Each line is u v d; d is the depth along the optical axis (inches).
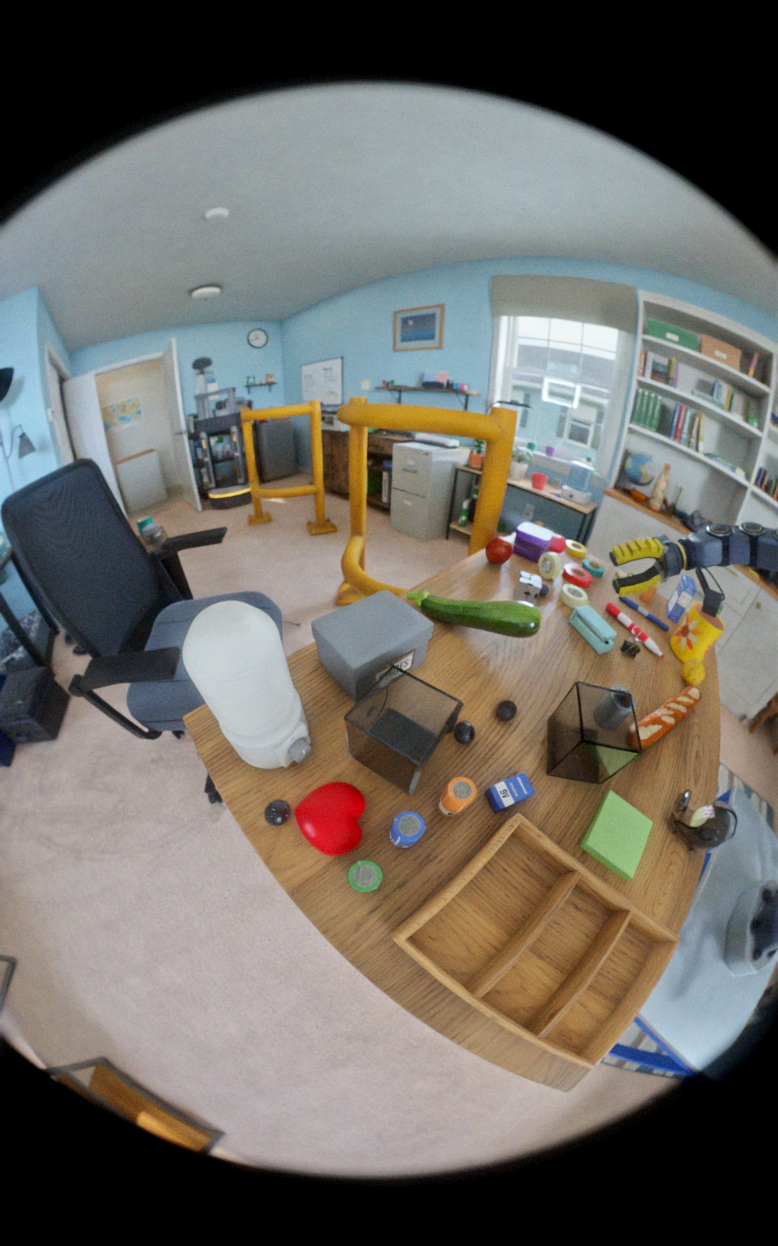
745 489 26.90
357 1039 12.57
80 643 18.42
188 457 101.70
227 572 78.90
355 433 45.81
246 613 8.29
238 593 38.67
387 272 58.82
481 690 14.64
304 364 117.19
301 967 19.87
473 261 43.56
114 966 13.05
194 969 16.96
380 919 7.25
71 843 24.39
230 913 23.92
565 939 5.61
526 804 10.18
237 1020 12.70
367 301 75.12
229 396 89.59
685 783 9.23
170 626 34.31
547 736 12.49
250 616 8.29
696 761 9.93
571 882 6.53
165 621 34.65
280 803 9.66
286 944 21.97
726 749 33.97
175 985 14.34
